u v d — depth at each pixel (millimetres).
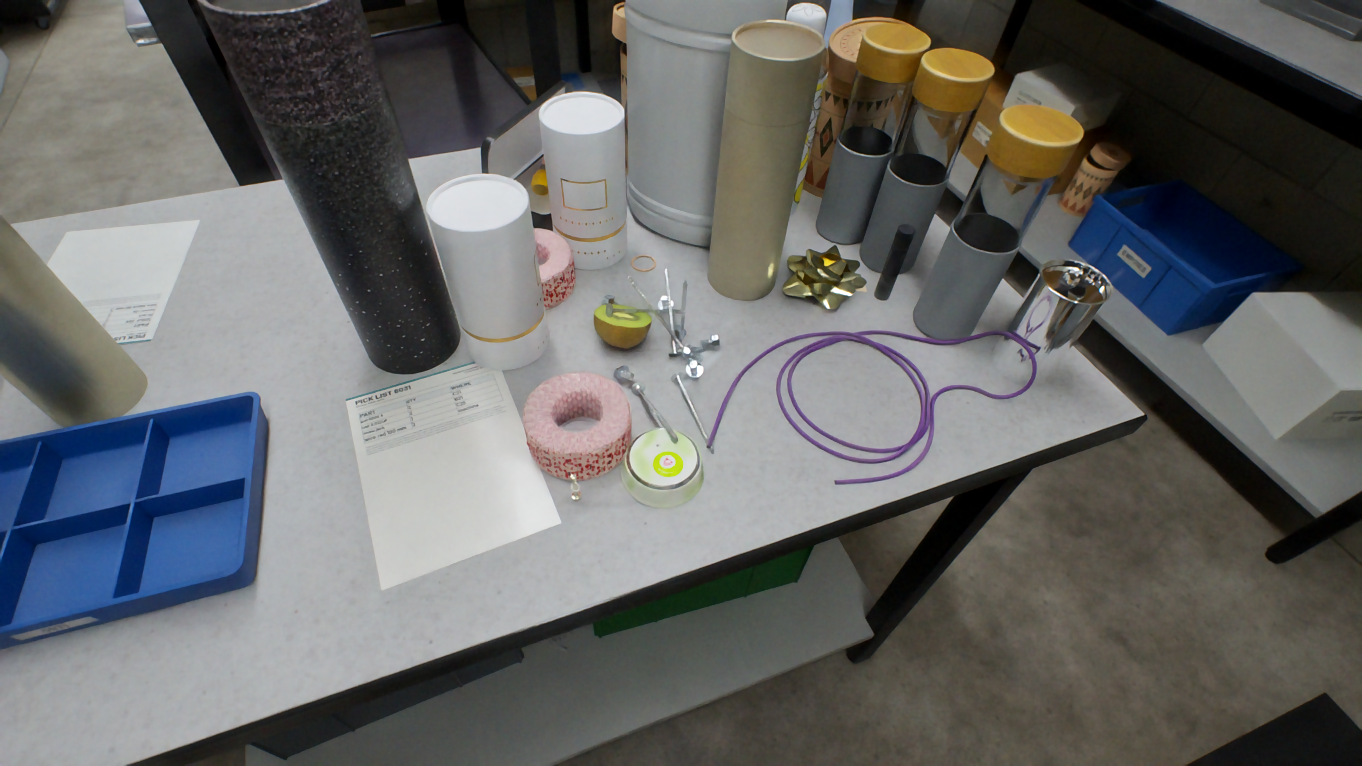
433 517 549
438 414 618
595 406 602
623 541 541
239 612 495
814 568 1256
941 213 2314
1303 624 1395
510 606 504
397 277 562
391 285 565
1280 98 1253
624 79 783
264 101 436
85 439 565
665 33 614
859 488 579
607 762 1196
